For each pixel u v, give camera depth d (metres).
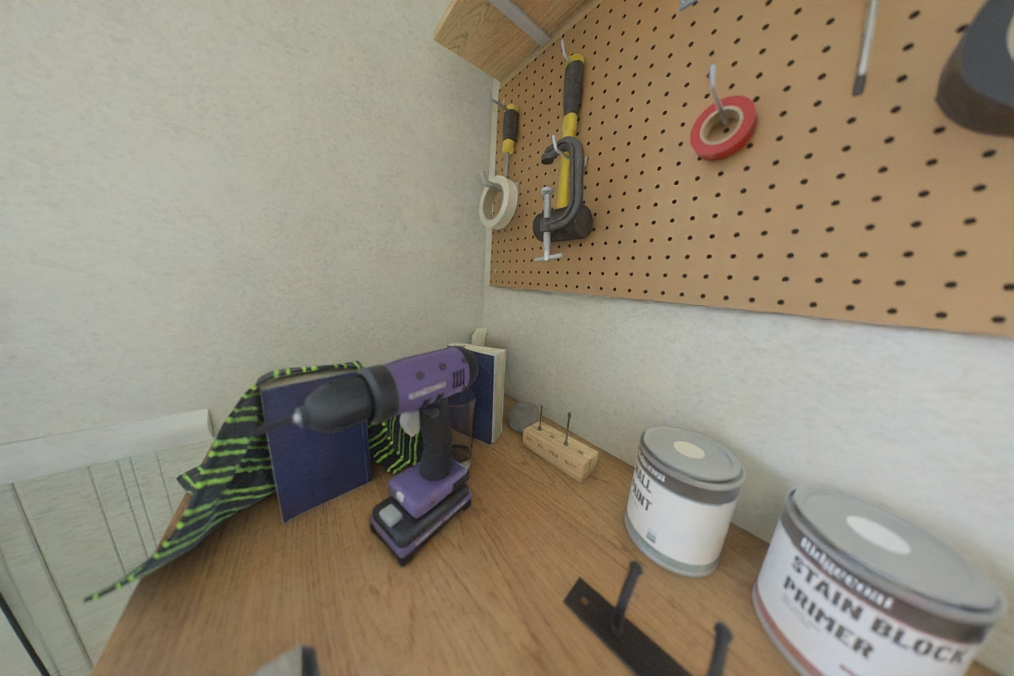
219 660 0.175
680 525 0.253
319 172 0.469
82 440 0.328
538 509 0.340
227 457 0.244
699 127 0.285
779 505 0.286
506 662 0.190
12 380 0.291
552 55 0.474
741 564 0.269
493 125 0.671
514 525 0.314
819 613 0.176
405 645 0.196
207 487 0.226
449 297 0.694
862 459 0.235
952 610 0.132
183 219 0.369
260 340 0.456
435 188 0.618
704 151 0.282
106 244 0.325
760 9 0.250
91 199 0.310
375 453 0.389
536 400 0.616
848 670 0.161
